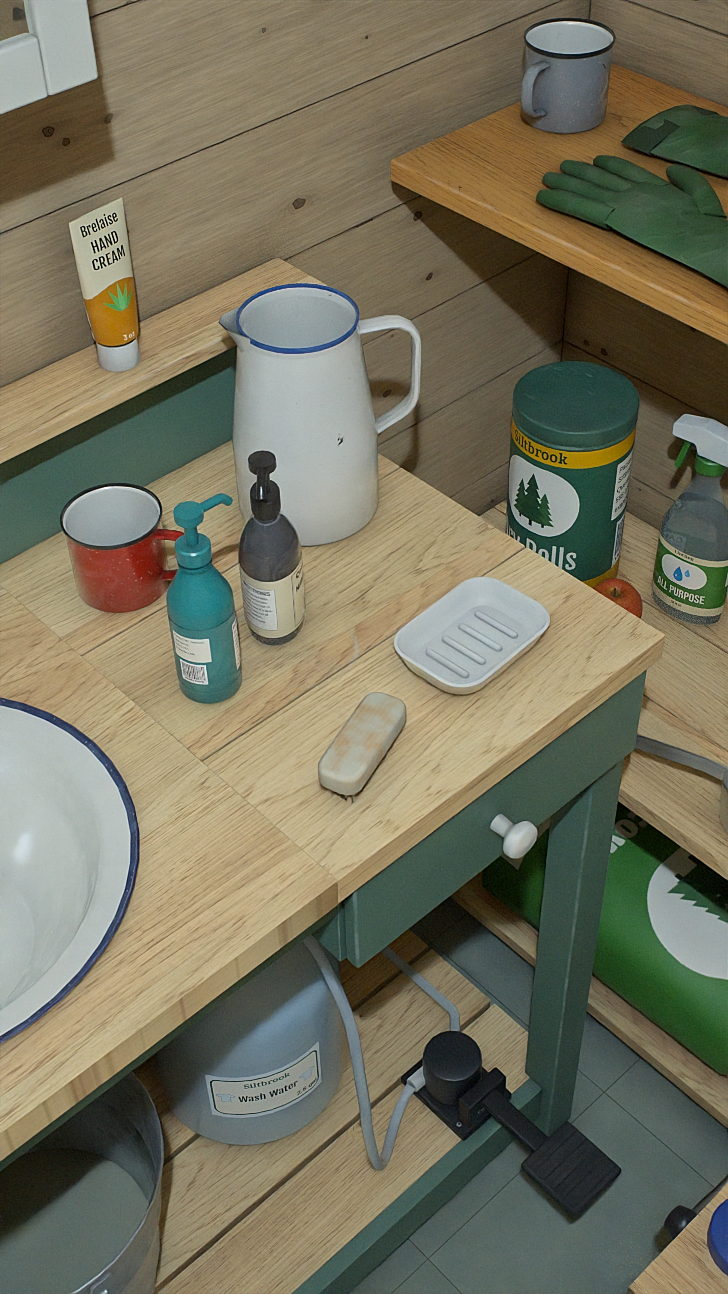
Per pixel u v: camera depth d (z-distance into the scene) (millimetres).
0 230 1187
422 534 1355
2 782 1205
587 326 1769
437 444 1744
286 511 1316
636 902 1810
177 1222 1641
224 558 1338
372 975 1861
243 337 1227
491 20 1446
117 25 1165
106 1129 1568
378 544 1347
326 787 1121
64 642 1265
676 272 1248
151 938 1049
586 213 1293
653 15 1482
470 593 1277
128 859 1090
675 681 1662
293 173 1371
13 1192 1582
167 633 1270
